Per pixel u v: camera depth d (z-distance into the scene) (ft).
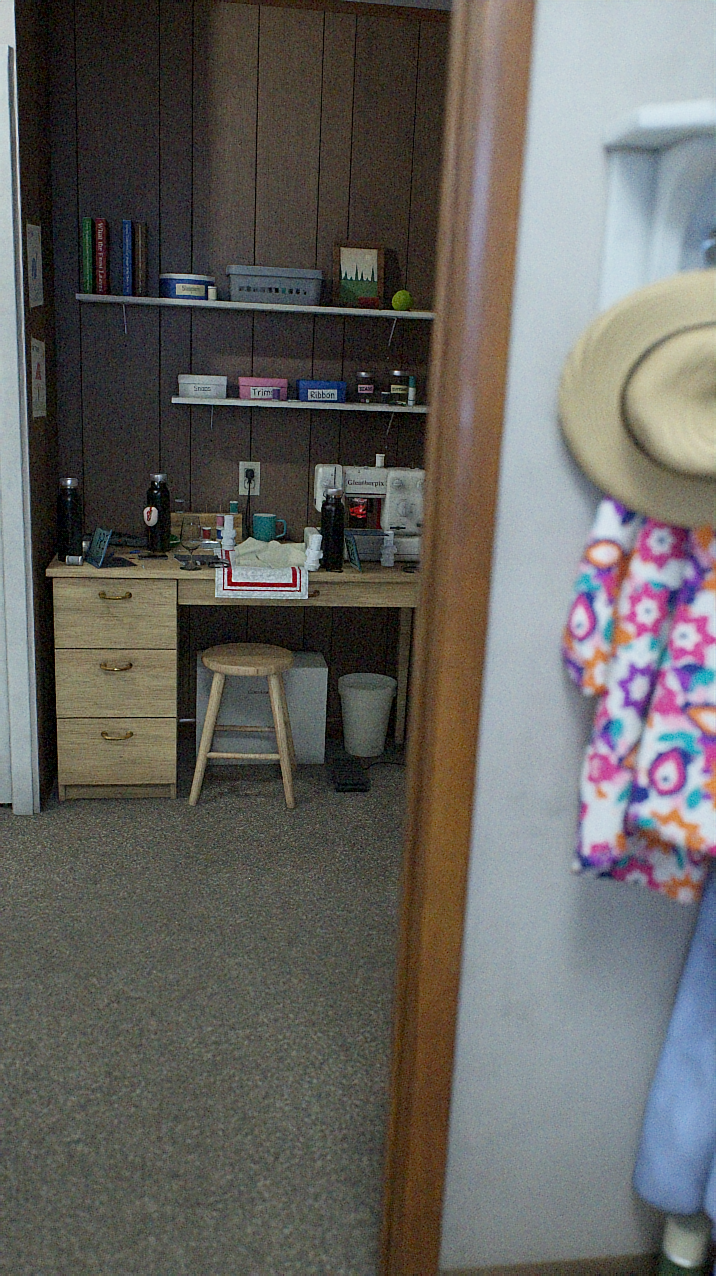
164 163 11.332
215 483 12.258
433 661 4.421
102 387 11.819
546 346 4.139
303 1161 6.318
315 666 12.152
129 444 12.014
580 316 4.128
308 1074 7.078
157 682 10.848
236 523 12.216
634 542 4.221
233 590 10.609
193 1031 7.465
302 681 12.126
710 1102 4.739
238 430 12.143
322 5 11.134
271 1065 7.150
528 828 4.661
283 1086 6.952
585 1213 5.245
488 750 4.540
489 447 4.157
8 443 9.793
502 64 3.816
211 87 11.210
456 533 4.240
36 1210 5.872
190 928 8.778
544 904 4.769
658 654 4.208
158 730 10.979
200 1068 7.087
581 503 4.319
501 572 4.346
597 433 4.125
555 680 4.501
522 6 3.772
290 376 12.073
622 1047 5.025
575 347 4.008
